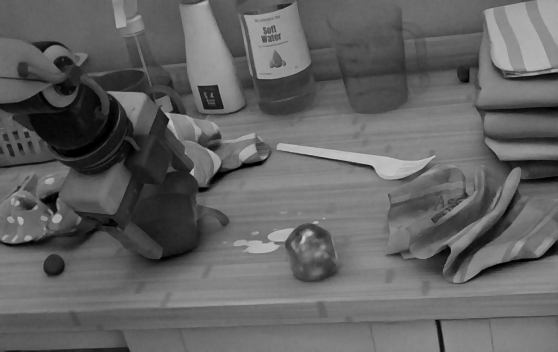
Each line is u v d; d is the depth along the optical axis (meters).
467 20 1.108
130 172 0.714
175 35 1.177
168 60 1.198
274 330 0.762
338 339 0.757
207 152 0.928
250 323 0.748
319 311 0.730
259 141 1.000
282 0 1.074
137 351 0.799
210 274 0.785
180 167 0.830
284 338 0.765
